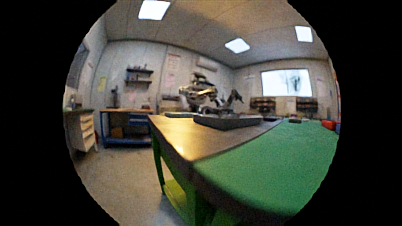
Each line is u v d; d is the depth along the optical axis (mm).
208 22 1475
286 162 69
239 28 1515
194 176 93
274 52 1998
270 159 89
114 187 393
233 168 85
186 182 177
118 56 1499
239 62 3435
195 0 755
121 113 1800
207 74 3307
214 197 64
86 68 545
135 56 1841
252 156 108
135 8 506
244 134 233
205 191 75
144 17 942
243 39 1931
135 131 2047
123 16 532
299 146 97
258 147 137
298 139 132
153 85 2288
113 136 1324
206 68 3269
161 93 2302
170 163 441
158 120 414
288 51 1550
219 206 57
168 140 167
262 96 3078
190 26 1633
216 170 83
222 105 1366
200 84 3159
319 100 1031
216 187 64
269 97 2818
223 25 1526
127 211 194
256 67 3177
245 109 3716
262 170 71
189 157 110
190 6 933
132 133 1959
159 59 2287
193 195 153
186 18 1324
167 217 341
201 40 2269
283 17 456
